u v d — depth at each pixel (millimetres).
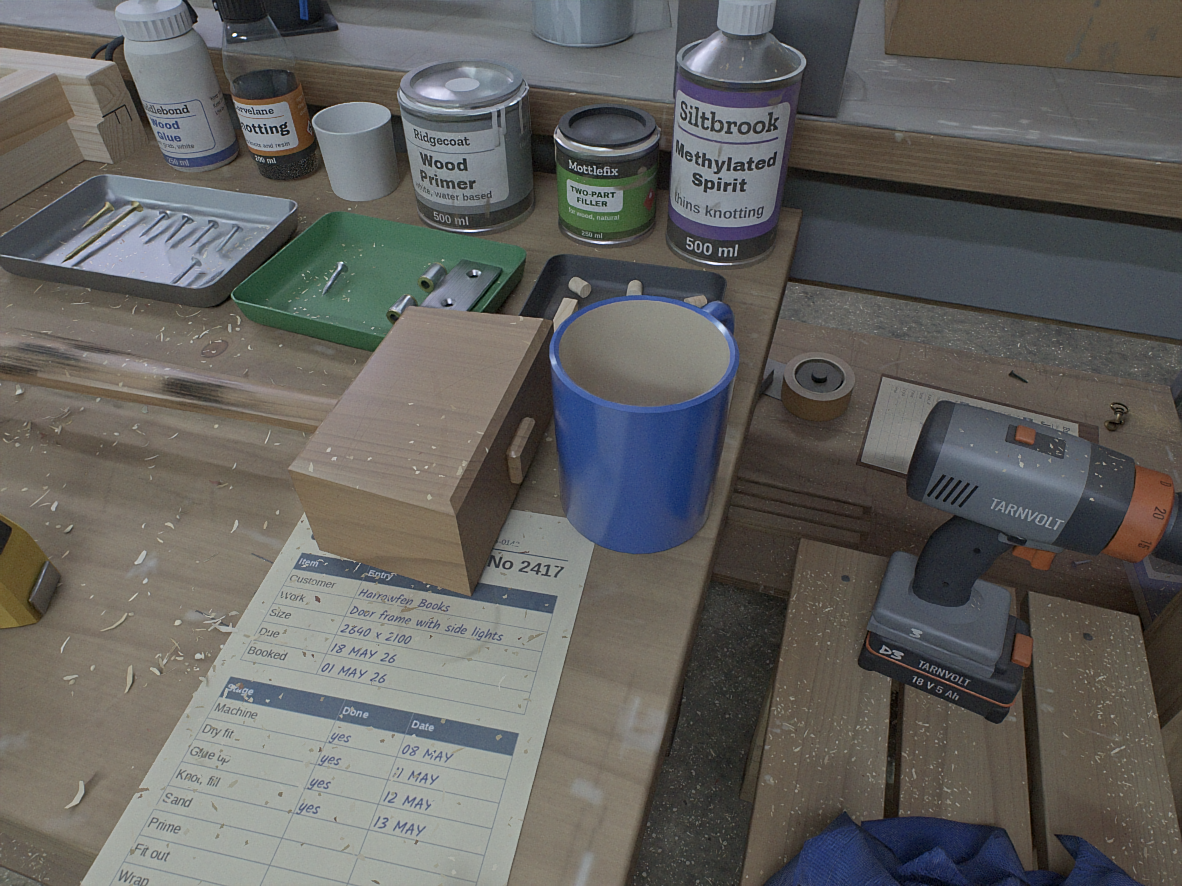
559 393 341
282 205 600
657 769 326
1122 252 631
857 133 575
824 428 1256
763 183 524
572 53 673
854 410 1285
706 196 531
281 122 626
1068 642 691
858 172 593
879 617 626
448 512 327
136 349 505
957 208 647
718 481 422
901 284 706
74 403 470
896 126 566
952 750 624
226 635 358
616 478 349
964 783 606
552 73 642
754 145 503
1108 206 557
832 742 629
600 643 354
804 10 534
